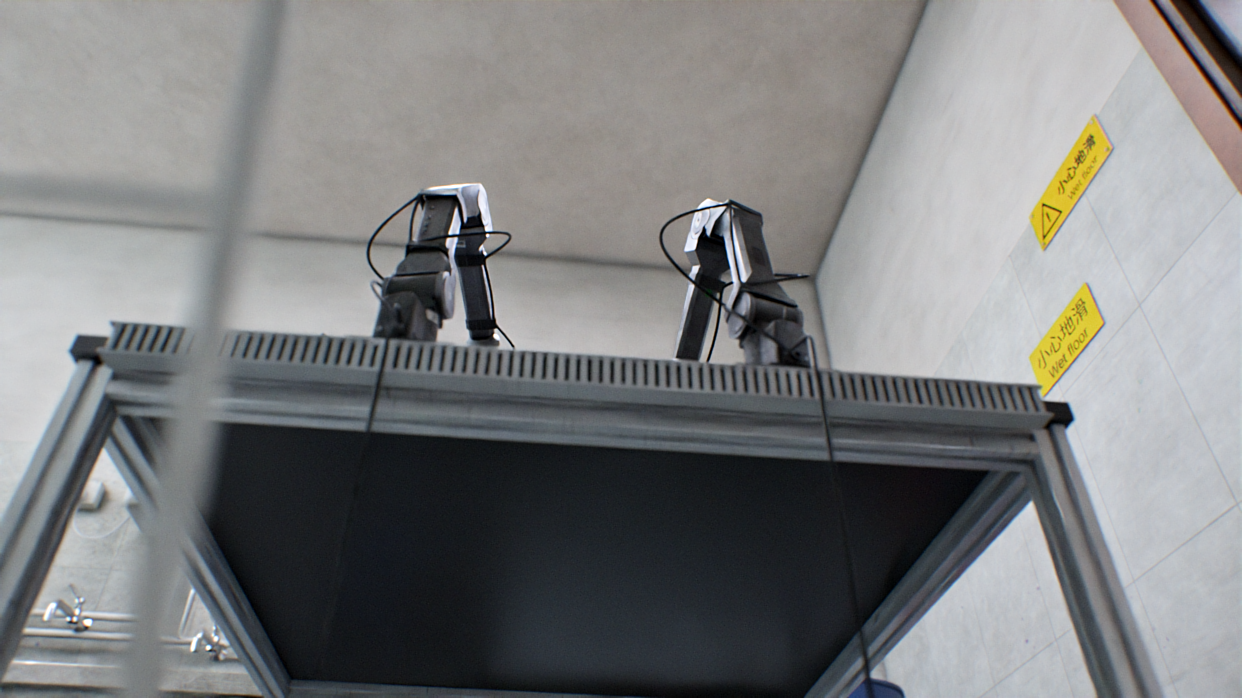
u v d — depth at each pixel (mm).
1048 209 2082
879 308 3115
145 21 2987
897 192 3025
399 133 3329
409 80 3149
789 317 1153
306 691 1783
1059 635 1921
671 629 1541
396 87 3172
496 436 1003
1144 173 1755
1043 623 1984
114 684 227
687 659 1652
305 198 3589
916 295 2809
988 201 2383
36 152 3432
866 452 1021
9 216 3682
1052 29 2126
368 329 3490
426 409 974
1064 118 2049
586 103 3210
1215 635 1488
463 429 995
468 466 1135
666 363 995
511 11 2935
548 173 3465
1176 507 1600
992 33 2426
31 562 834
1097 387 1854
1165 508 1627
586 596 1439
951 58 2673
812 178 3456
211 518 1260
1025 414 990
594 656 1649
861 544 1281
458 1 2910
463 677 1754
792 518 1225
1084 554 930
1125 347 1774
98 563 2796
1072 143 2009
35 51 3086
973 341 2411
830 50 3021
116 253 3612
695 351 1409
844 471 1127
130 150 3415
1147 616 1653
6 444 3026
